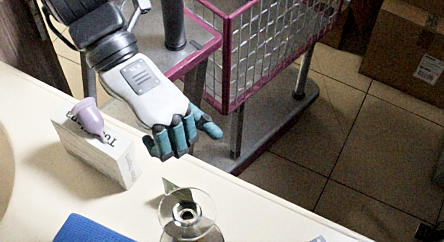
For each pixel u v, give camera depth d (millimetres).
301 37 1435
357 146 1919
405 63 1938
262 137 1764
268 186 1821
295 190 1812
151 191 856
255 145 1745
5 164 1037
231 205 843
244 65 1478
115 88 560
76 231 797
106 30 550
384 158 1889
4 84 984
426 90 1987
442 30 1737
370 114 2005
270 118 1809
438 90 1950
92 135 779
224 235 812
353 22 2301
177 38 1029
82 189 855
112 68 562
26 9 1285
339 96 2055
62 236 790
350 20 2226
